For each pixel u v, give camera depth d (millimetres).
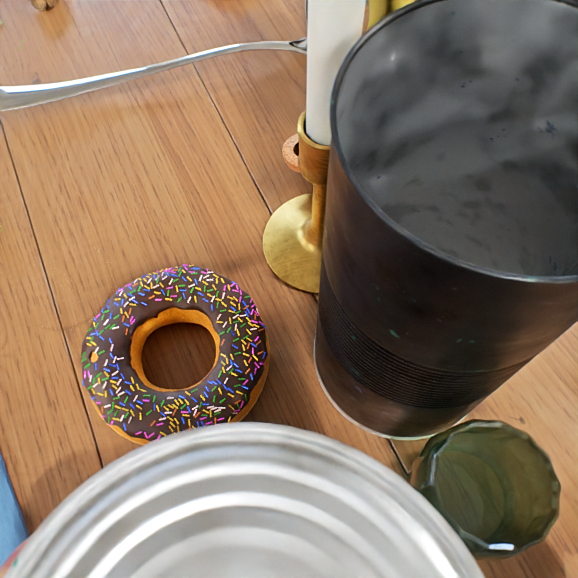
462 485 301
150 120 415
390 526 110
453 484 301
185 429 290
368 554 109
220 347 309
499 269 285
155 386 308
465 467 304
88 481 115
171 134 409
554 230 233
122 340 308
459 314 157
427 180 260
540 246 246
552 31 180
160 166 397
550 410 315
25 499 306
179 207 382
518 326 158
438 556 108
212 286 320
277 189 385
